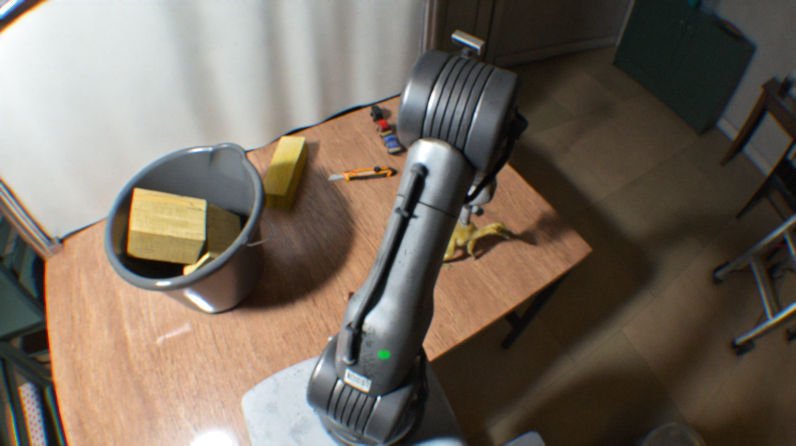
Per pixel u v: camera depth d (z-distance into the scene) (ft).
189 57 2.711
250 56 2.989
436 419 1.568
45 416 2.759
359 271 2.935
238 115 3.378
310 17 3.016
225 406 2.292
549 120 7.942
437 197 0.992
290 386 1.640
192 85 2.895
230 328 2.627
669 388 4.535
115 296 2.715
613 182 6.910
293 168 3.279
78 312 2.596
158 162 2.508
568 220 6.336
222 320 2.660
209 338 2.571
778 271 5.218
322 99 3.753
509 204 3.347
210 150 2.580
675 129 8.118
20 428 1.994
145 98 2.714
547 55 9.501
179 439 2.122
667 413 4.314
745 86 7.081
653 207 6.565
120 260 2.071
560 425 4.369
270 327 2.647
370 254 3.026
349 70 3.720
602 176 6.993
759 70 6.441
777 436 3.594
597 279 5.654
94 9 1.969
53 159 2.491
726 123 8.091
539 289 2.875
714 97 7.128
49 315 2.544
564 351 4.979
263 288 2.828
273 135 3.737
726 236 6.178
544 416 4.454
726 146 7.933
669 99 8.415
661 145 7.691
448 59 0.950
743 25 6.290
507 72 0.924
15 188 2.365
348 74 3.750
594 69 9.464
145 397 2.265
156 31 2.376
